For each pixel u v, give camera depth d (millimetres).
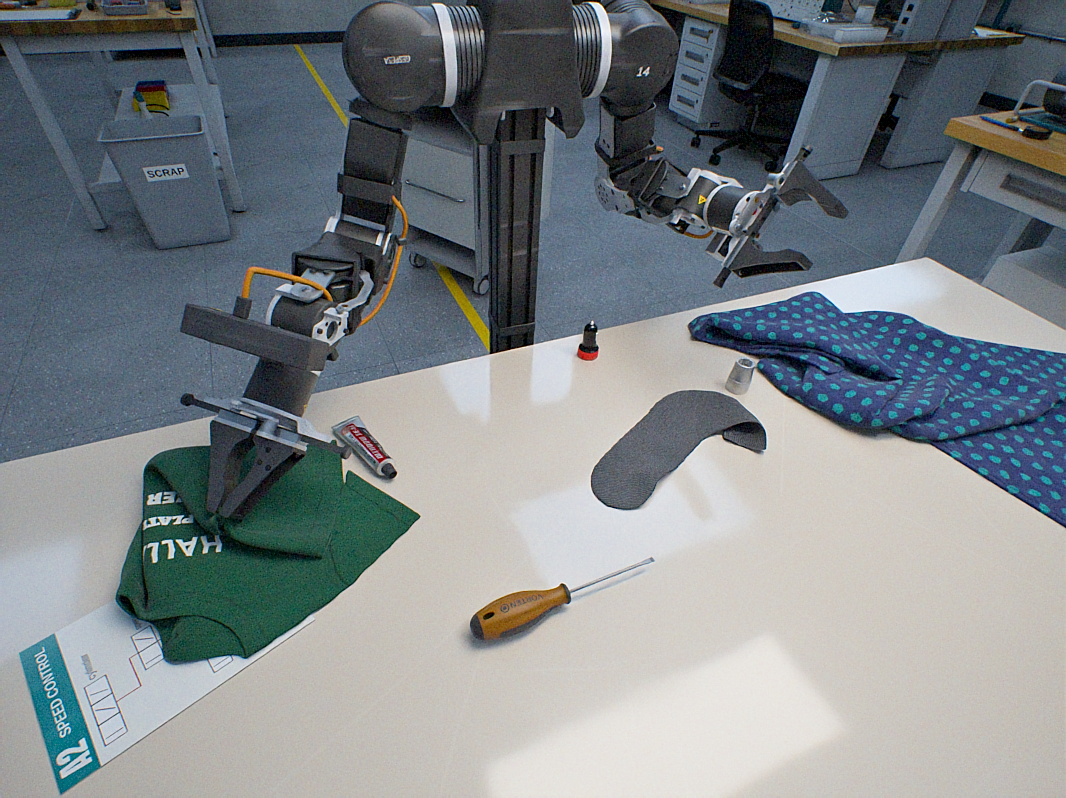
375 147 661
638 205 865
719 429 714
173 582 508
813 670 504
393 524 596
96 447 665
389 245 722
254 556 549
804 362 827
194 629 492
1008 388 790
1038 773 450
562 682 488
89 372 2007
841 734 466
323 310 544
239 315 492
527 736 456
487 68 643
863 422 711
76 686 469
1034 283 1853
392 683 482
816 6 3382
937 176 3806
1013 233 2172
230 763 434
